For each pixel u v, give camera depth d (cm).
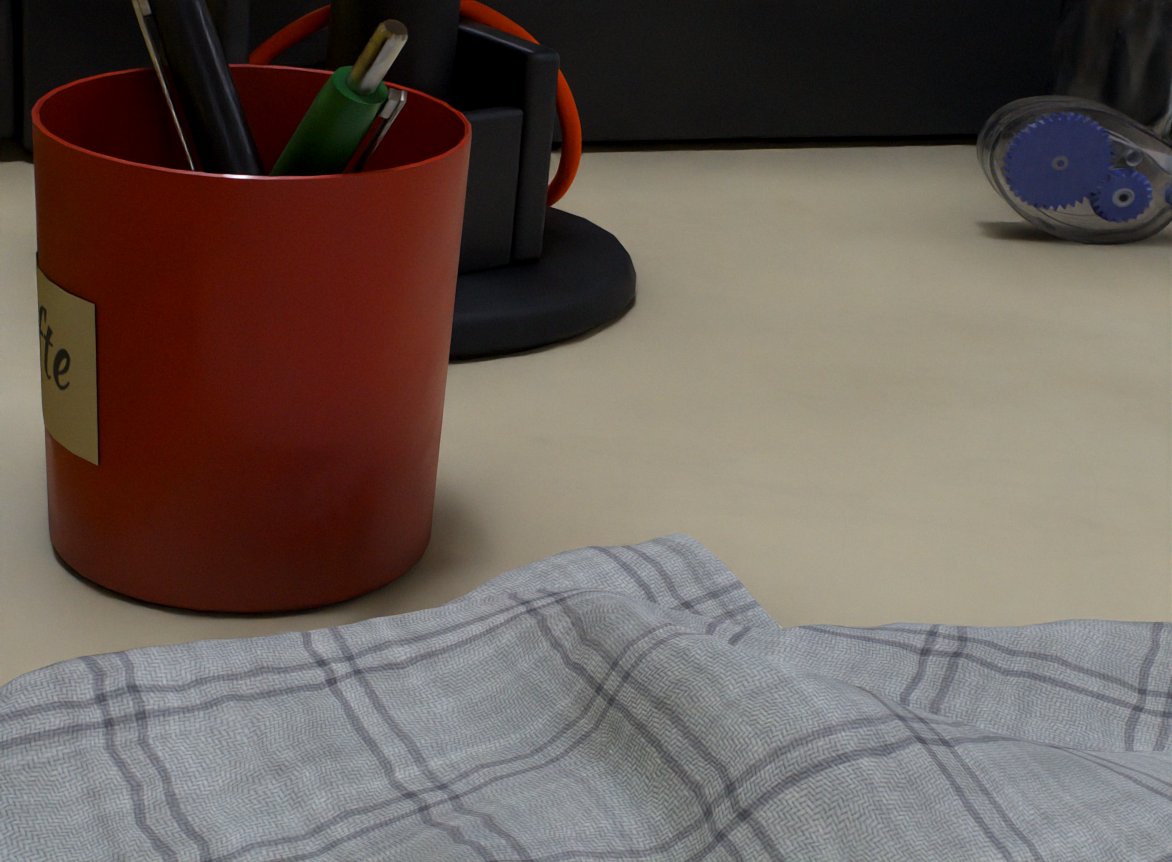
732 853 32.4
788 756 32.8
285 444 40.8
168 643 41.4
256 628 42.1
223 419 40.3
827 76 73.6
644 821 33.5
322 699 37.1
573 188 68.8
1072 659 41.2
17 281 57.9
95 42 65.8
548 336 56.1
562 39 70.2
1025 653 41.1
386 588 44.0
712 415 53.2
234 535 41.5
